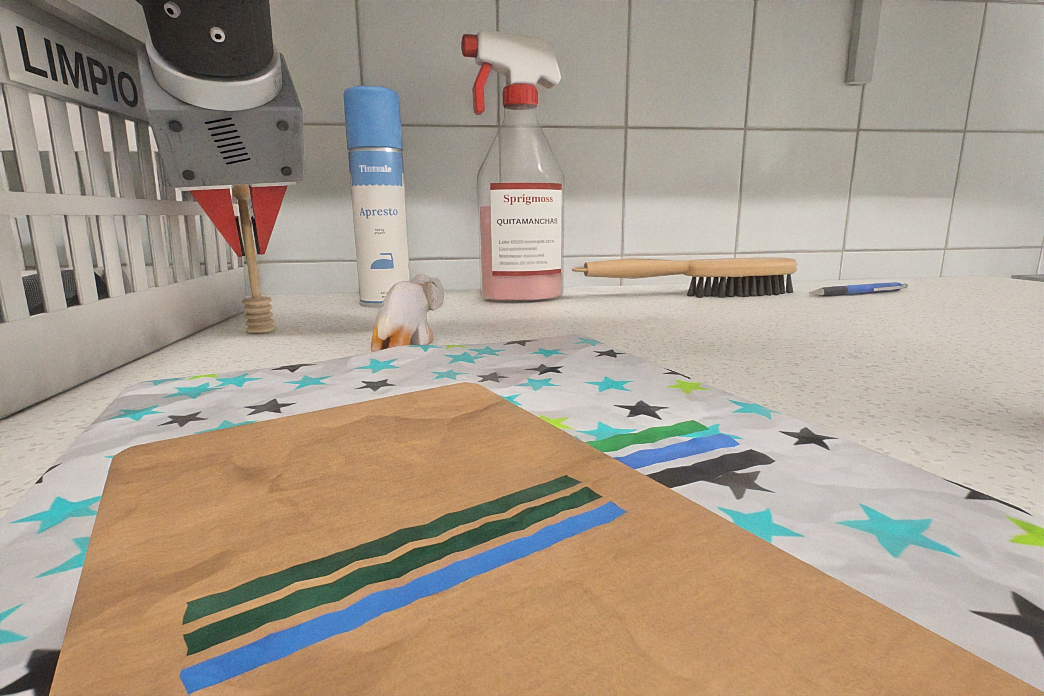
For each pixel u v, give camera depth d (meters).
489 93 0.606
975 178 0.705
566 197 0.643
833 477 0.172
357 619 0.112
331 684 0.096
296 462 0.184
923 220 0.709
